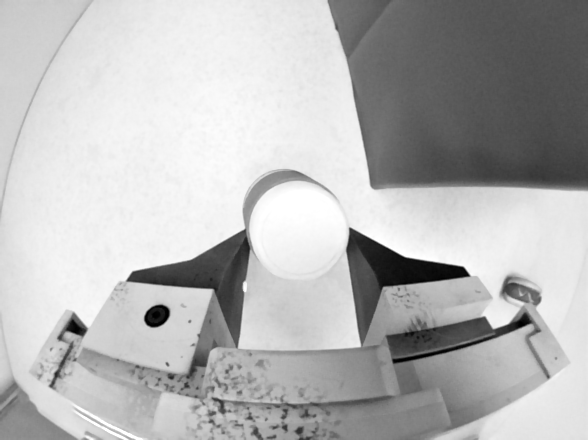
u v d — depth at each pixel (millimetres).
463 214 245
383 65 147
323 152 208
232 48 182
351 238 110
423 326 62
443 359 54
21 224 151
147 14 158
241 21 180
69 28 133
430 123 119
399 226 229
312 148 206
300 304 218
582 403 196
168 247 191
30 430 221
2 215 141
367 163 214
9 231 146
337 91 204
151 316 55
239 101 190
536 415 310
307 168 207
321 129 205
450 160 113
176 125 182
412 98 126
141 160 179
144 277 72
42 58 121
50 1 82
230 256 90
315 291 219
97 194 172
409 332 63
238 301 94
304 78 198
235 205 199
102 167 171
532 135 61
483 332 58
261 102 193
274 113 197
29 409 284
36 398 157
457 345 57
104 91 162
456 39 79
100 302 181
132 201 181
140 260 187
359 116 206
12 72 91
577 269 372
